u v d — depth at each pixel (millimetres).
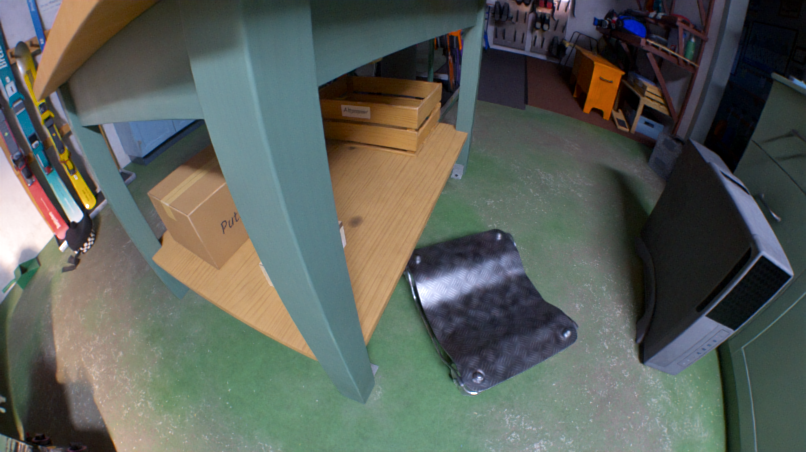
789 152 301
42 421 300
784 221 338
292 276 256
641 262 866
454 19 520
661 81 1352
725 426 372
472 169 1237
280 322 522
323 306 287
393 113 841
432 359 669
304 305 293
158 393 529
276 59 137
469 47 839
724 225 393
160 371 575
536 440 509
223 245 599
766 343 336
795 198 290
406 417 569
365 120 889
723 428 371
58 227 876
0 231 527
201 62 126
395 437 535
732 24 635
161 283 788
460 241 771
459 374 566
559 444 492
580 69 2019
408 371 648
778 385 236
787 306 286
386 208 753
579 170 1285
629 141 1653
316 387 611
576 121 1775
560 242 939
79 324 608
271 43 128
